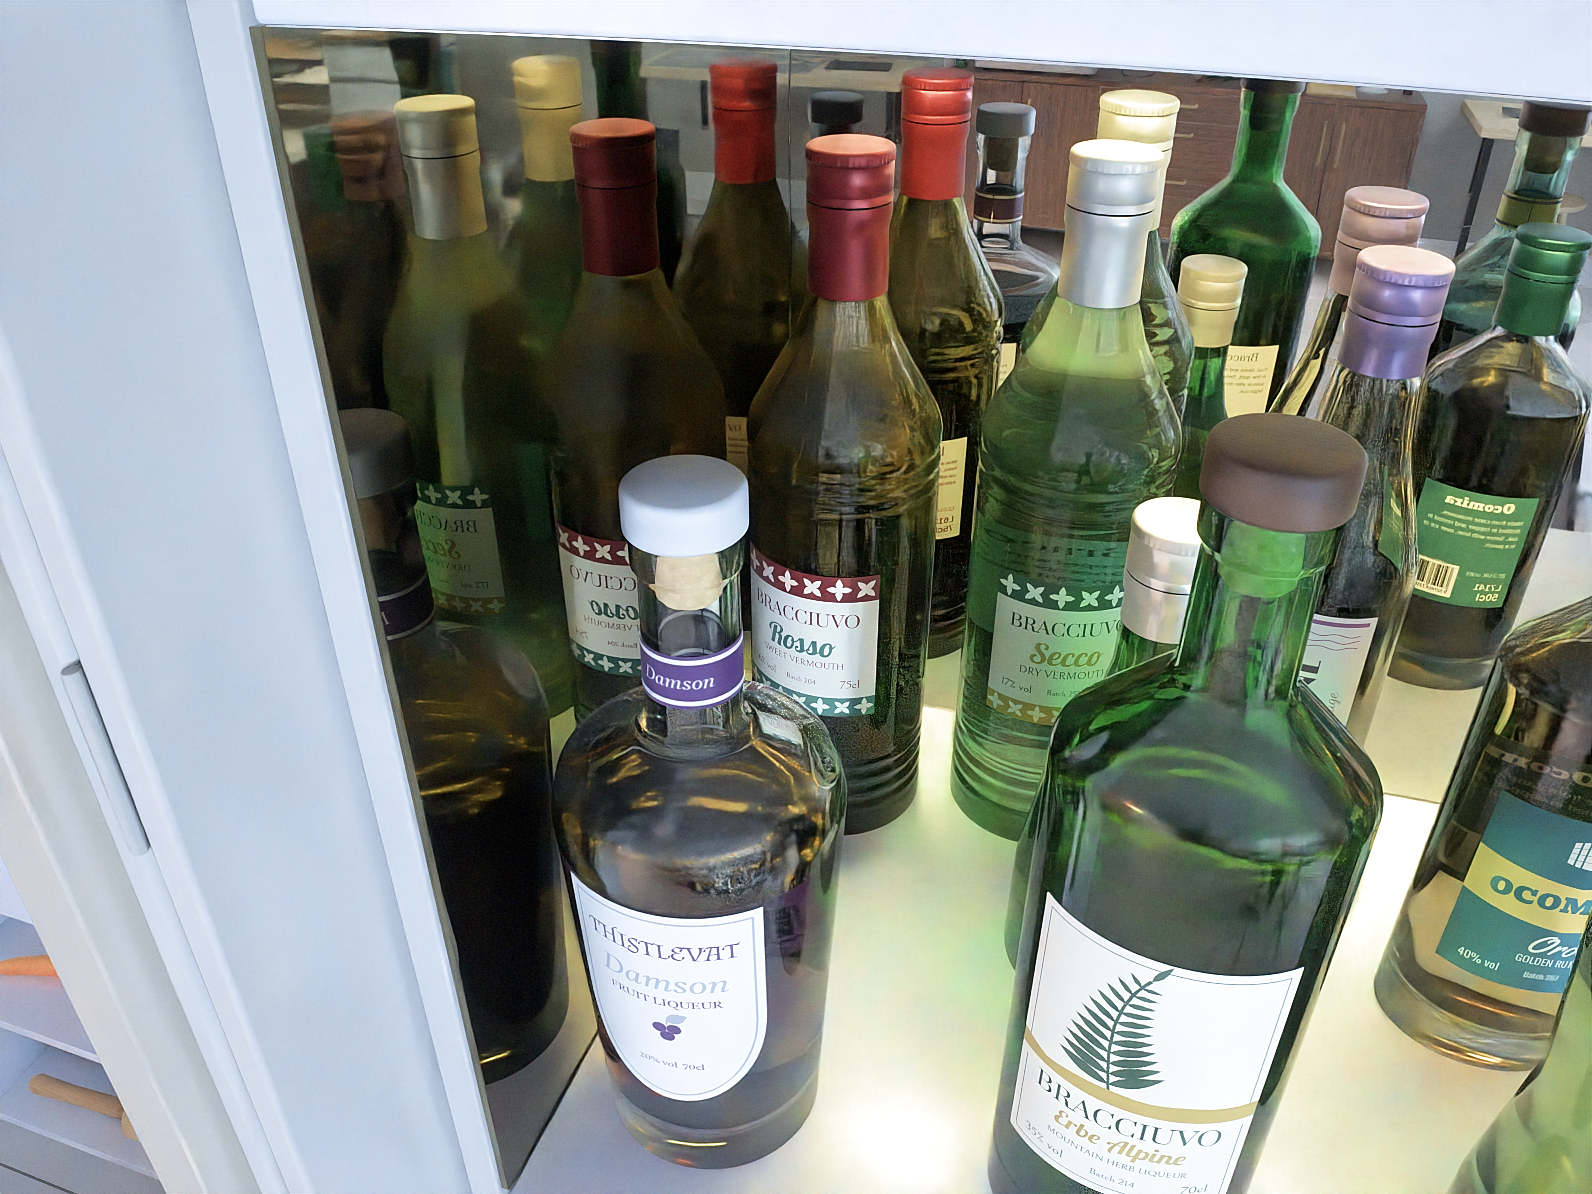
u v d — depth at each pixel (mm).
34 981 1769
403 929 370
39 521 229
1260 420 284
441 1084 409
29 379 215
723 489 329
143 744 257
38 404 218
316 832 320
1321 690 499
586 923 383
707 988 377
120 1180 1942
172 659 261
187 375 251
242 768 288
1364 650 489
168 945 296
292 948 318
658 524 322
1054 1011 356
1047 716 533
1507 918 432
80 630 242
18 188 206
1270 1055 339
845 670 527
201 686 271
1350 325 449
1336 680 496
